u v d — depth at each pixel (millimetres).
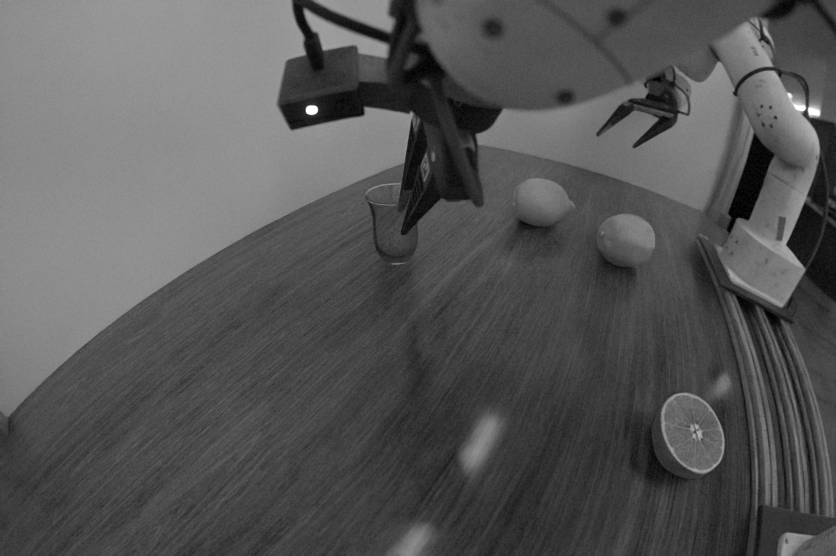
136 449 155
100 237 227
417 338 270
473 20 52
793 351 185
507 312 296
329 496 158
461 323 284
